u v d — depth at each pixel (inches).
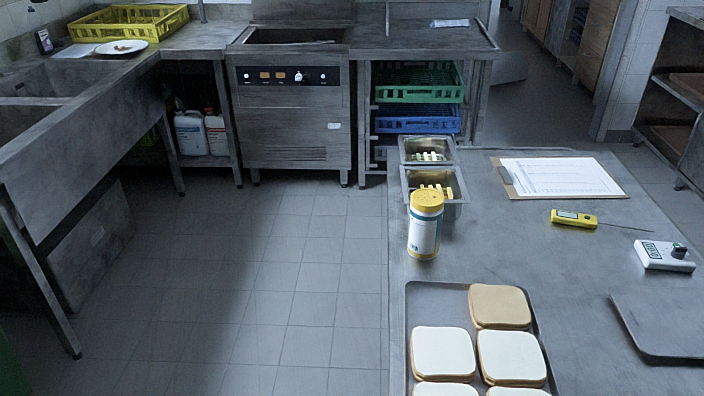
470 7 114.02
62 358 74.32
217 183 117.68
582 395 30.05
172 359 73.86
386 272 89.73
